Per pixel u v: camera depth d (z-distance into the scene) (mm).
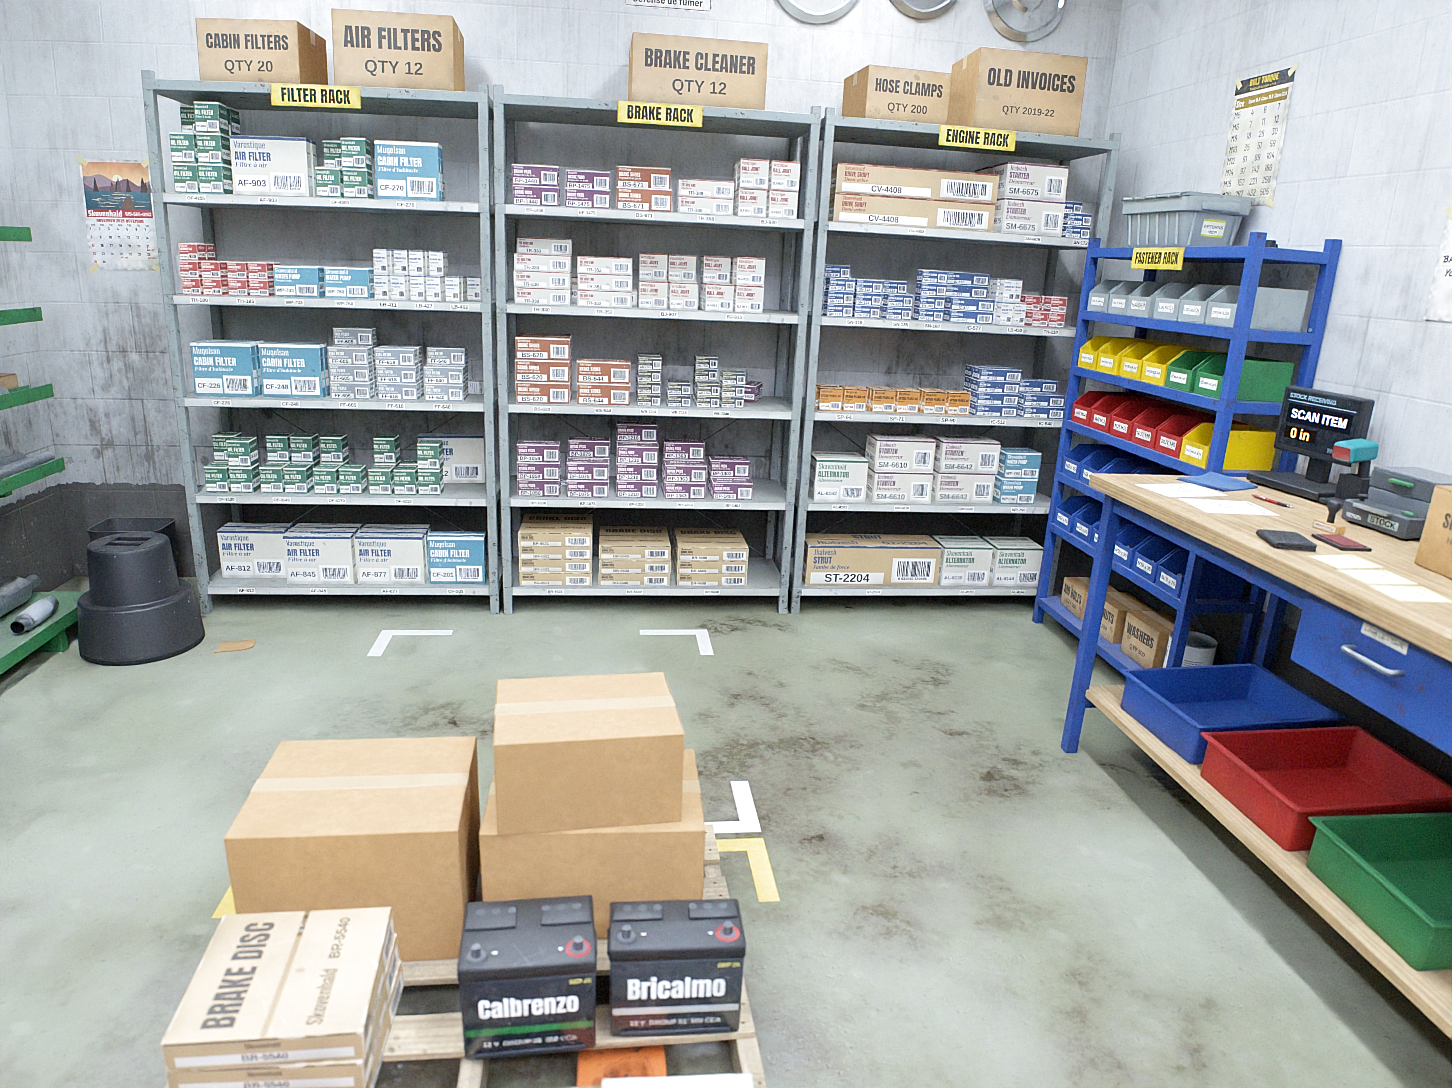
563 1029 1543
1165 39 3476
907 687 3291
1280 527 2153
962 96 3584
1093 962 1974
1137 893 2210
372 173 3620
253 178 3201
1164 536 2383
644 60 3243
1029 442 4277
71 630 3390
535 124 3643
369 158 3279
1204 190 3262
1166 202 3025
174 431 3818
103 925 1917
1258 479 2620
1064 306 3721
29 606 3183
